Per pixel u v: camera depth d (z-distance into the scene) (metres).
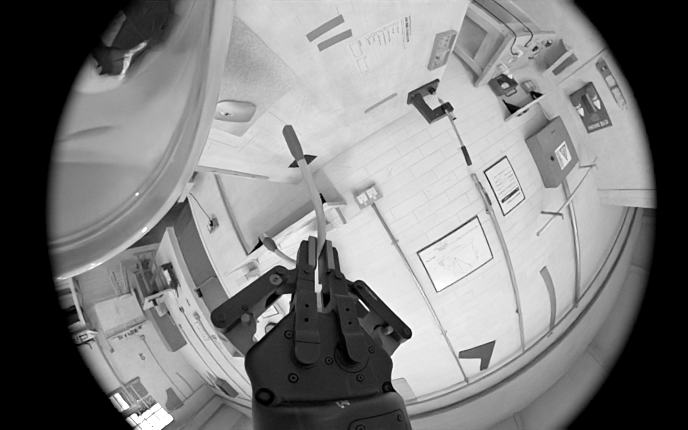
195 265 1.589
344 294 0.110
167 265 1.532
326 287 0.122
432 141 0.909
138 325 1.419
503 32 0.344
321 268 0.139
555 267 0.721
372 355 0.078
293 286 0.108
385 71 0.464
